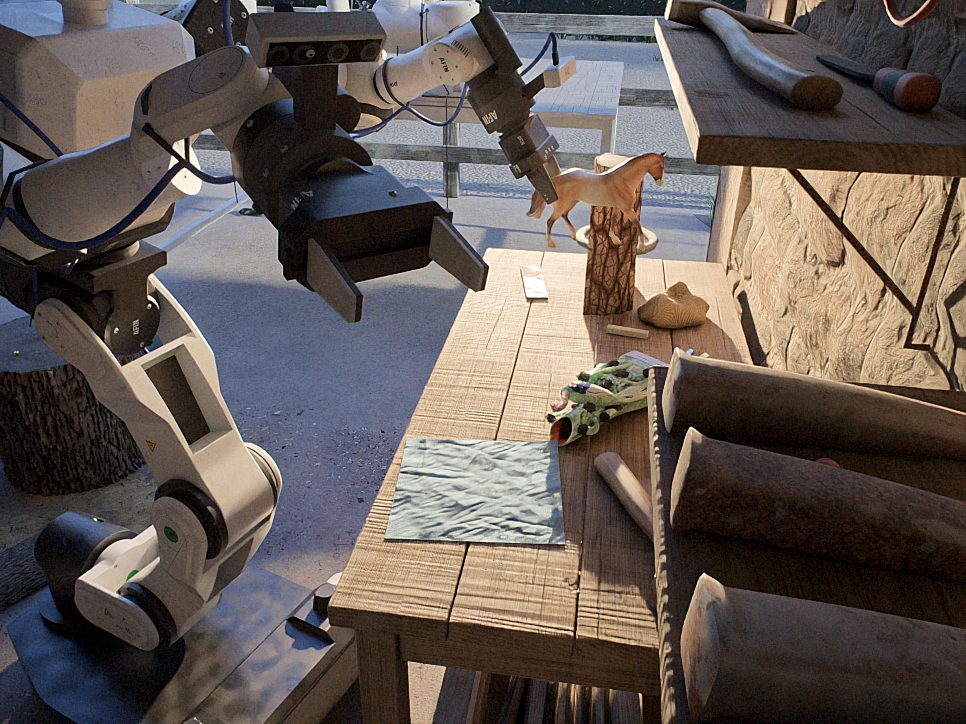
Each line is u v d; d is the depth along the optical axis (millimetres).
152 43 1001
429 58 1173
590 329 1361
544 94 2951
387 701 877
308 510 2175
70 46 912
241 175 587
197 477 1199
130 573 1541
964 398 537
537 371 1227
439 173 5312
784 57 939
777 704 297
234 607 1631
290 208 529
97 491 2237
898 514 381
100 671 1486
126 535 1579
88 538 1535
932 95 632
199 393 1262
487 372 1223
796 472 399
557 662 821
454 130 4595
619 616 786
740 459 403
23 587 1868
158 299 1245
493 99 1180
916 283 724
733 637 296
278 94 611
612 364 1136
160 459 1225
